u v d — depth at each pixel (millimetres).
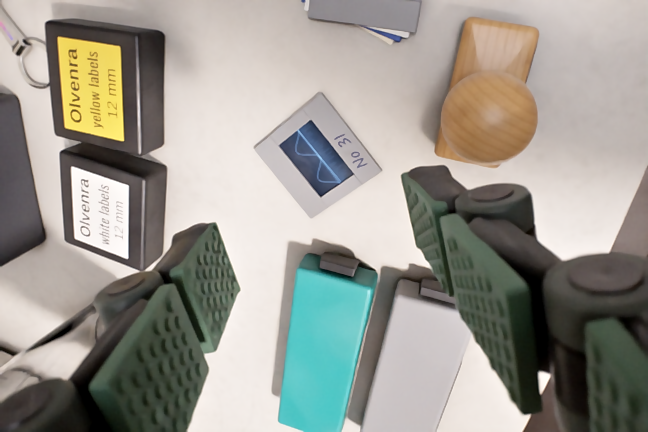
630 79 189
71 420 64
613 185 208
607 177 207
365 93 224
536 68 198
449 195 104
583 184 211
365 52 217
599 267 61
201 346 113
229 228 278
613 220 214
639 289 55
